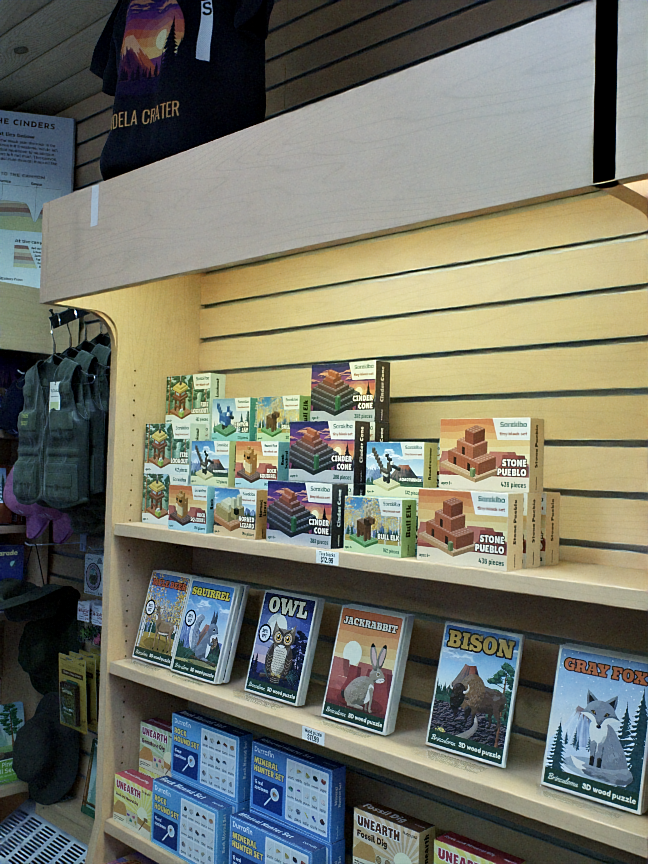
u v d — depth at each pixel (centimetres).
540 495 124.0
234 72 167.0
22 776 264.9
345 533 138.0
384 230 111.0
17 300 265.7
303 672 151.1
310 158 120.4
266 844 147.8
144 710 187.2
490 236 144.6
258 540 151.9
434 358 151.6
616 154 89.2
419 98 107.4
